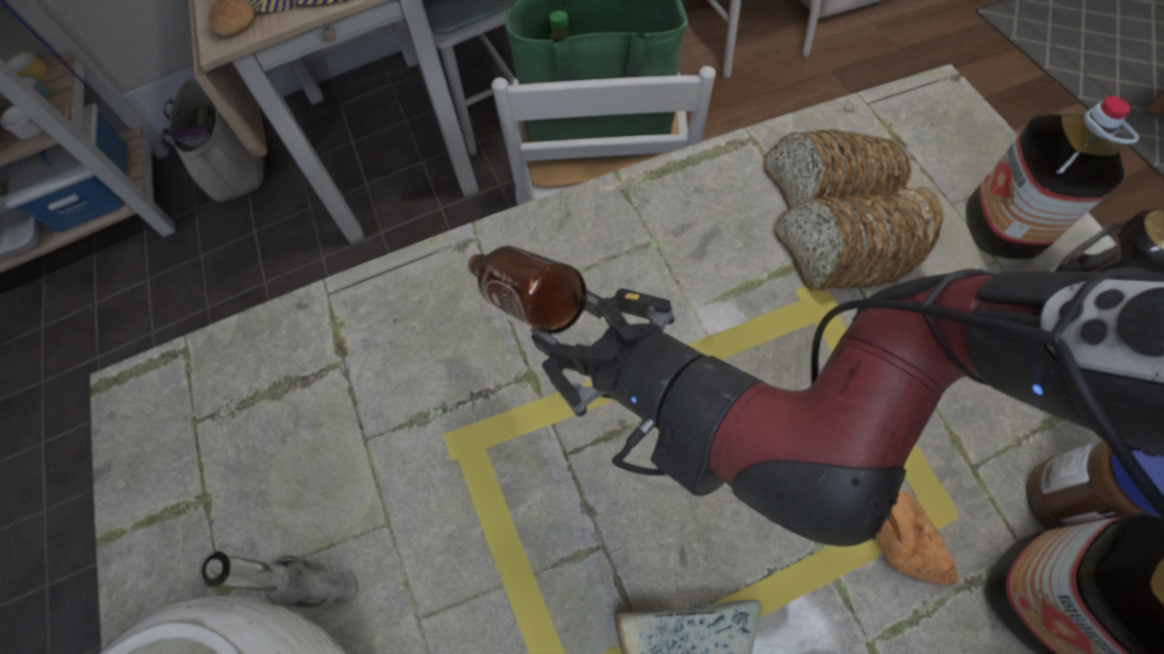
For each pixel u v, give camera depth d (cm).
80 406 154.5
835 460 39.0
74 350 162.6
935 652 62.1
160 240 179.2
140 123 181.1
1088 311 26.2
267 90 121.4
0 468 147.0
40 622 129.3
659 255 86.5
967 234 86.5
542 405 77.3
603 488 72.4
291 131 133.0
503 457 74.5
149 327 165.1
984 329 32.3
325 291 86.0
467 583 67.9
